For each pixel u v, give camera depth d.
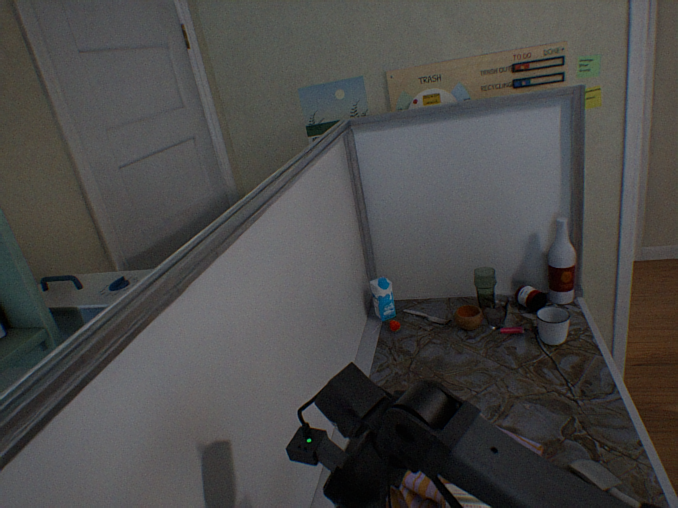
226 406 0.695
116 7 1.443
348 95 1.905
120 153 1.426
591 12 1.596
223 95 2.030
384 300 1.578
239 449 0.721
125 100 1.476
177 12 1.767
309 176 1.152
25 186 1.102
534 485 0.406
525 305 1.505
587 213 1.883
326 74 1.893
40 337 0.809
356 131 1.525
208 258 0.623
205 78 1.898
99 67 1.374
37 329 0.817
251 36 1.898
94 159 1.322
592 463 0.944
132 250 1.449
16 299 0.807
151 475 0.524
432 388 0.485
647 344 2.441
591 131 1.754
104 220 1.325
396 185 1.571
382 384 1.312
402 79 1.820
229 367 0.712
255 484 0.762
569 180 1.443
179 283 0.560
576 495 0.396
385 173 1.563
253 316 0.803
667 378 2.196
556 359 1.272
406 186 1.565
